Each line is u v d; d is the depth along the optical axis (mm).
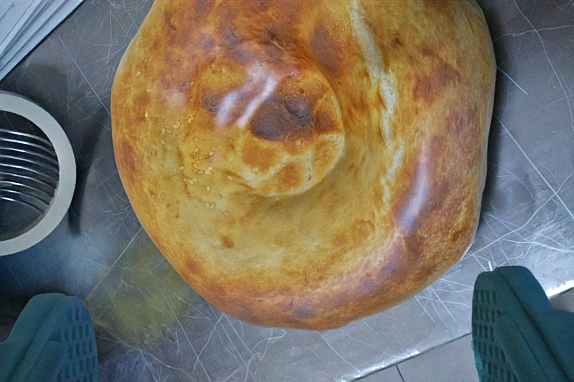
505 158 326
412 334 357
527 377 112
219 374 424
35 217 504
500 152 327
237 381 418
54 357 128
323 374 386
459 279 342
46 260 501
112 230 463
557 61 310
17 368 122
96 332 479
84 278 481
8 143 515
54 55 482
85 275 480
